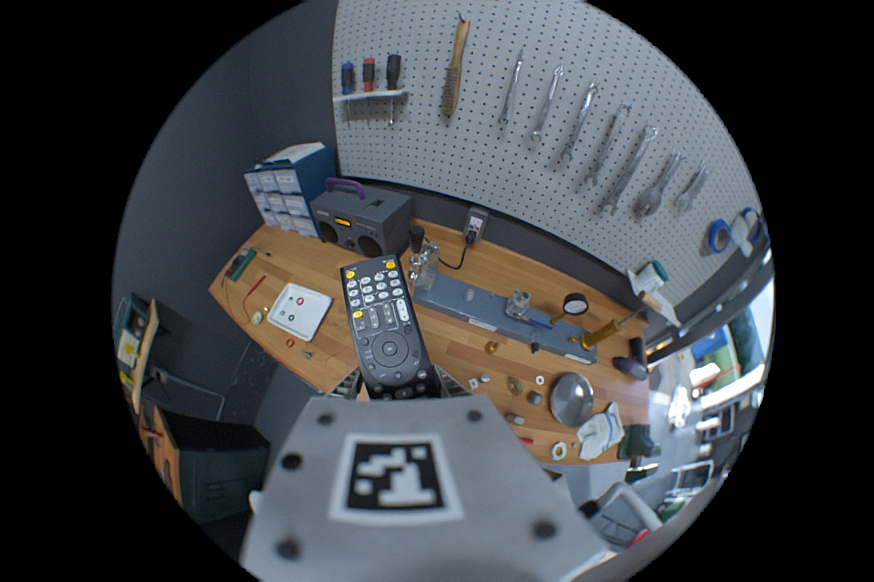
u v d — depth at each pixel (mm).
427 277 516
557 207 425
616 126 175
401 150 429
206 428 349
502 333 500
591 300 630
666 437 979
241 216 547
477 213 511
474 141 363
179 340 301
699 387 1233
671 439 942
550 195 408
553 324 497
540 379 459
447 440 58
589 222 413
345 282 153
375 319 146
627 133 183
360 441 52
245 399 769
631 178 260
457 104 293
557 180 368
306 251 575
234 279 449
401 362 141
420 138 389
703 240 201
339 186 510
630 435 347
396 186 560
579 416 396
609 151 244
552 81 166
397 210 467
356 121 364
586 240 459
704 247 209
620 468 898
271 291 477
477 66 199
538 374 466
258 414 877
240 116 232
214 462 250
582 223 426
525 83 205
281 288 489
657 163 184
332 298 500
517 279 626
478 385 437
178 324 297
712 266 211
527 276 641
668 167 168
